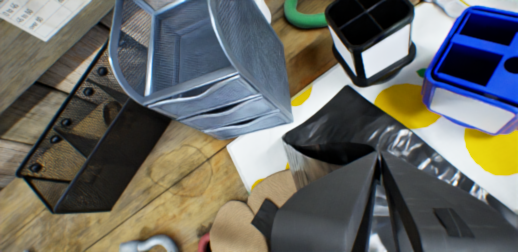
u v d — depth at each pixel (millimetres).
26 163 464
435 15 388
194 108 351
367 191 99
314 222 70
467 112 294
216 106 352
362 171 104
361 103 390
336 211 74
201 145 491
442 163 326
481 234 58
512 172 301
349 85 408
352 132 375
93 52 573
